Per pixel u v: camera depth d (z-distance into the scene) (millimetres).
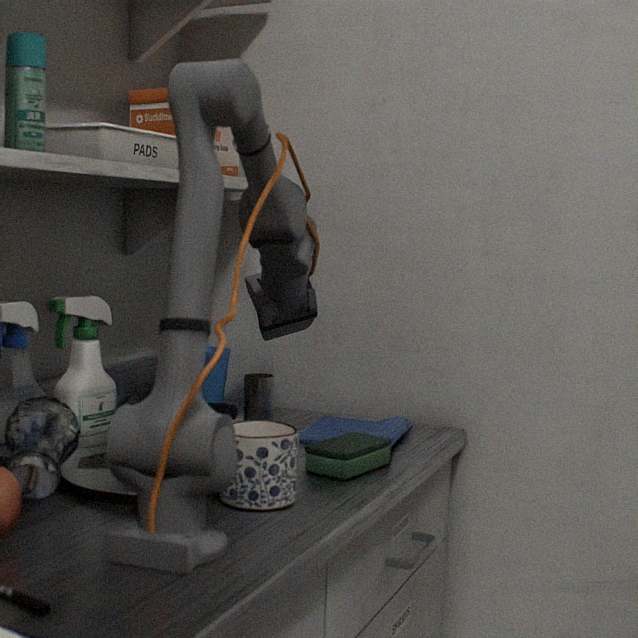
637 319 1277
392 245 1425
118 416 817
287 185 1028
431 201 1392
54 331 1300
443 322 1400
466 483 1405
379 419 1443
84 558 799
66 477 1008
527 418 1357
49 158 977
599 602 1332
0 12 1148
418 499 1242
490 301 1366
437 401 1415
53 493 990
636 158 1259
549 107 1304
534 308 1339
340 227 1459
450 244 1385
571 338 1319
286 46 1473
